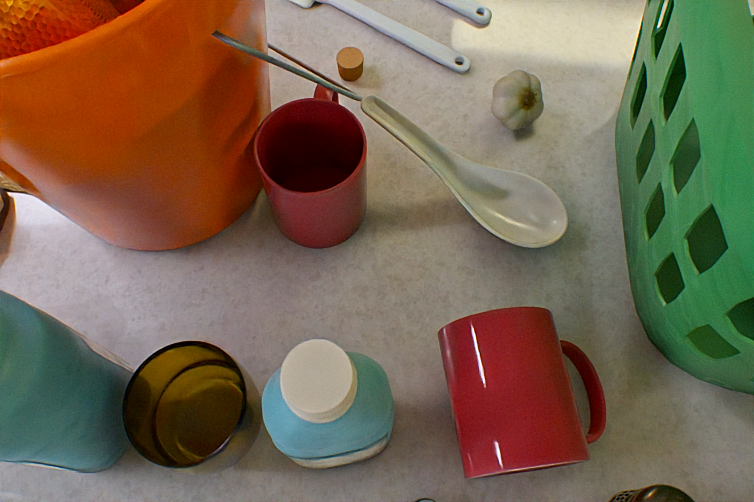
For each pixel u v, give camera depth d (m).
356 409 0.306
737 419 0.455
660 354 0.476
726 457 0.445
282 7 0.628
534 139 0.557
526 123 0.545
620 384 0.468
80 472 0.433
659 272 0.499
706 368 0.429
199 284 0.512
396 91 0.583
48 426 0.340
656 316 0.446
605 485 0.440
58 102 0.280
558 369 0.404
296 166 0.540
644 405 0.461
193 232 0.496
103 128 0.326
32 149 0.332
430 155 0.510
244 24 0.354
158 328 0.498
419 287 0.504
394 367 0.479
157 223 0.457
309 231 0.487
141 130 0.342
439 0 0.618
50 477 0.455
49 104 0.279
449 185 0.506
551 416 0.385
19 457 0.341
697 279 0.356
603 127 0.559
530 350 0.401
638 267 0.470
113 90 0.287
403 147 0.558
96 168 0.361
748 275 0.296
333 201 0.447
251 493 0.446
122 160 0.361
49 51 0.261
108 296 0.510
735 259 0.303
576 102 0.571
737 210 0.247
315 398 0.276
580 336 0.484
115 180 0.380
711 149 0.263
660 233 0.409
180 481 0.451
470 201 0.520
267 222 0.532
